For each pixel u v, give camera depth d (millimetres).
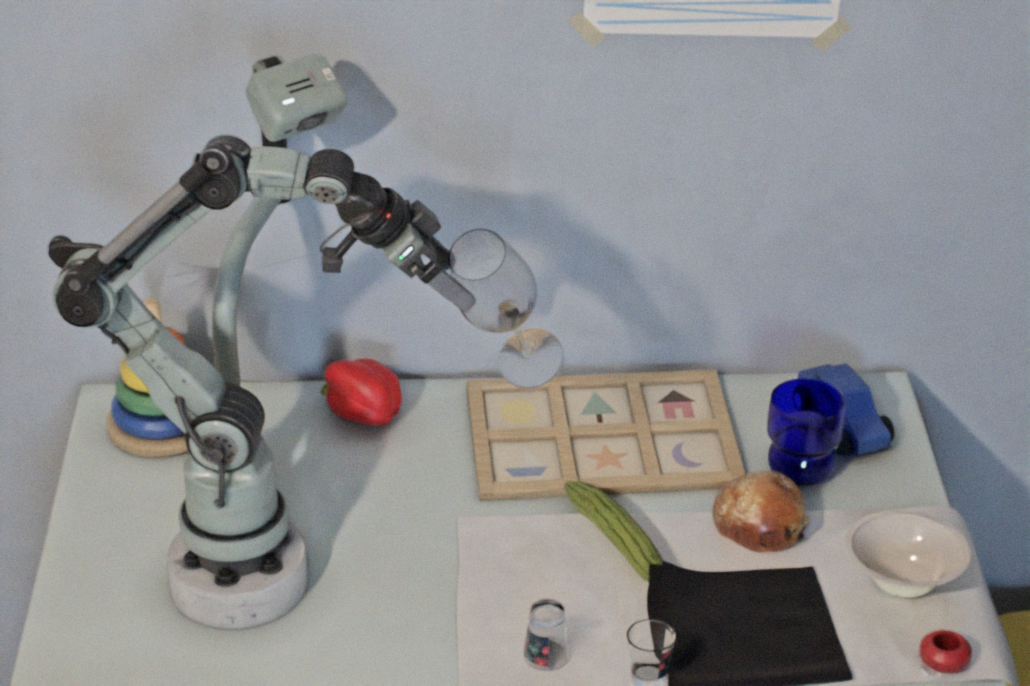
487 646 2226
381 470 2476
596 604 2280
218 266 2556
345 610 2274
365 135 2466
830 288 2594
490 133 2468
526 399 2583
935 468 2477
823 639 2227
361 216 2037
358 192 2022
